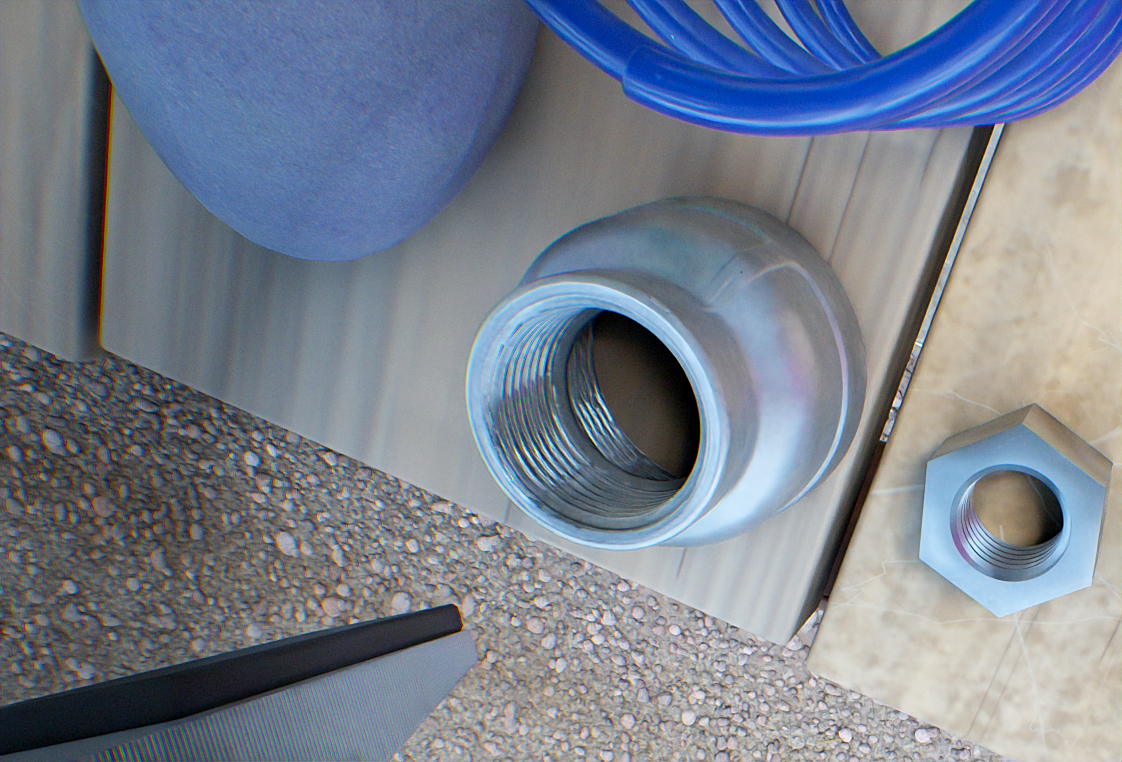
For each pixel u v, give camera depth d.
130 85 0.155
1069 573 0.199
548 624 1.112
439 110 0.163
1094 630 0.220
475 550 1.093
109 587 1.179
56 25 0.207
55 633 1.211
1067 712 0.228
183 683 0.052
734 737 1.126
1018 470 0.195
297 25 0.147
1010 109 0.140
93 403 1.095
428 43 0.155
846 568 0.224
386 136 0.161
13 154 0.218
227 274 0.220
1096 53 0.163
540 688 1.143
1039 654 0.224
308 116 0.155
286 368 0.225
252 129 0.155
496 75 0.168
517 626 1.119
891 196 0.195
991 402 0.206
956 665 0.228
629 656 1.112
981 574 0.202
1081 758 0.232
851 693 1.086
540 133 0.200
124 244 0.221
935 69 0.083
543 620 1.108
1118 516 0.211
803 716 1.106
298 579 1.136
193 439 1.095
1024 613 0.221
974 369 0.205
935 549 0.202
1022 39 0.088
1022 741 0.232
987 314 0.201
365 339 0.220
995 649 0.225
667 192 0.201
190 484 1.113
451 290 0.214
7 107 0.214
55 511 1.147
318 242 0.175
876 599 0.225
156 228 0.218
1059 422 0.205
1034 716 0.230
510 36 0.166
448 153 0.171
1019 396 0.205
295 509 1.108
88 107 0.213
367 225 0.175
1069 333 0.200
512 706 1.153
